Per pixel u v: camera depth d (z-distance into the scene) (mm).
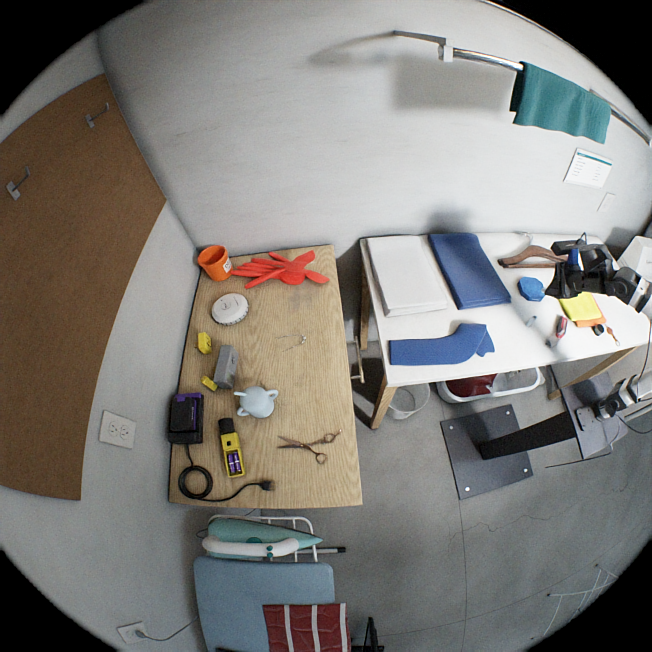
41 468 311
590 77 322
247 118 636
